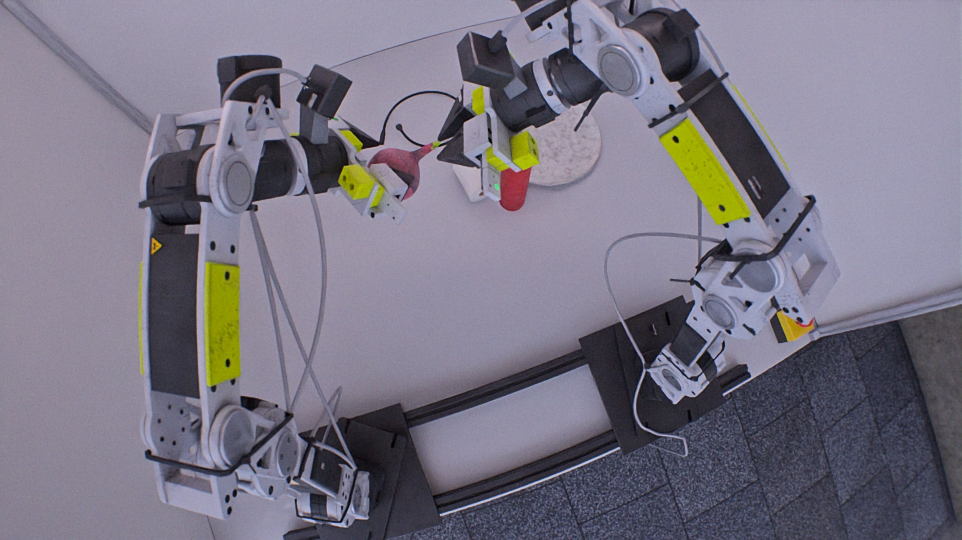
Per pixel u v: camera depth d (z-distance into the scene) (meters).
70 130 0.530
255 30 0.728
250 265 0.771
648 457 1.382
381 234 0.787
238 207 0.251
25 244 0.401
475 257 0.772
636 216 0.795
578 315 0.737
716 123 0.251
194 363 0.225
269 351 0.719
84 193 0.555
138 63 0.642
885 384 1.411
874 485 1.268
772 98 0.660
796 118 0.620
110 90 0.644
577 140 0.839
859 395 1.405
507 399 0.694
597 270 0.762
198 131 0.283
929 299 0.426
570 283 0.755
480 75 0.308
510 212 0.799
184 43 0.665
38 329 0.395
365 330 0.732
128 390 0.553
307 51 0.848
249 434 0.254
